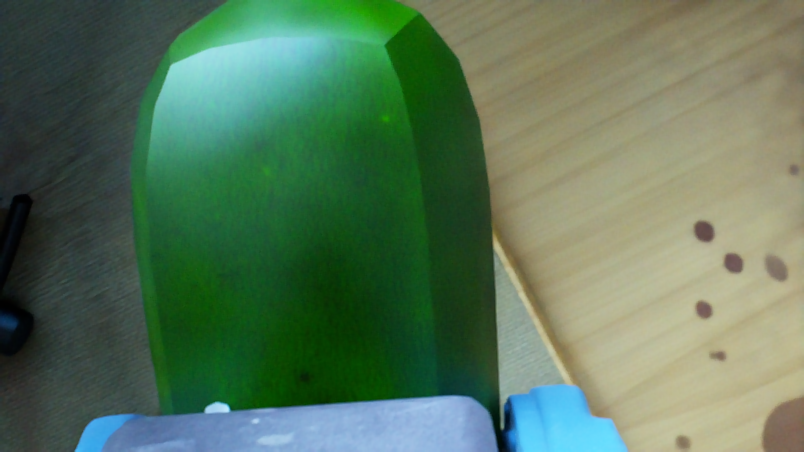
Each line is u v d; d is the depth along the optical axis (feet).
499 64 1.298
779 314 1.340
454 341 0.503
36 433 1.320
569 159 1.314
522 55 1.296
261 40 0.455
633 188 1.319
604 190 1.319
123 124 1.265
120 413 1.316
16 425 1.319
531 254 1.330
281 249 0.456
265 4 0.472
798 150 1.311
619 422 1.361
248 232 0.455
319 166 0.452
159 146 0.463
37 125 1.266
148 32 1.250
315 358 0.471
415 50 0.480
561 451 0.496
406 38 0.479
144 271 0.491
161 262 0.473
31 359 1.307
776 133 1.309
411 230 0.474
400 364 0.485
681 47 1.294
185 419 0.323
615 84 1.301
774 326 1.343
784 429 1.358
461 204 0.496
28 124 1.265
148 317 0.502
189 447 0.309
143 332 1.301
